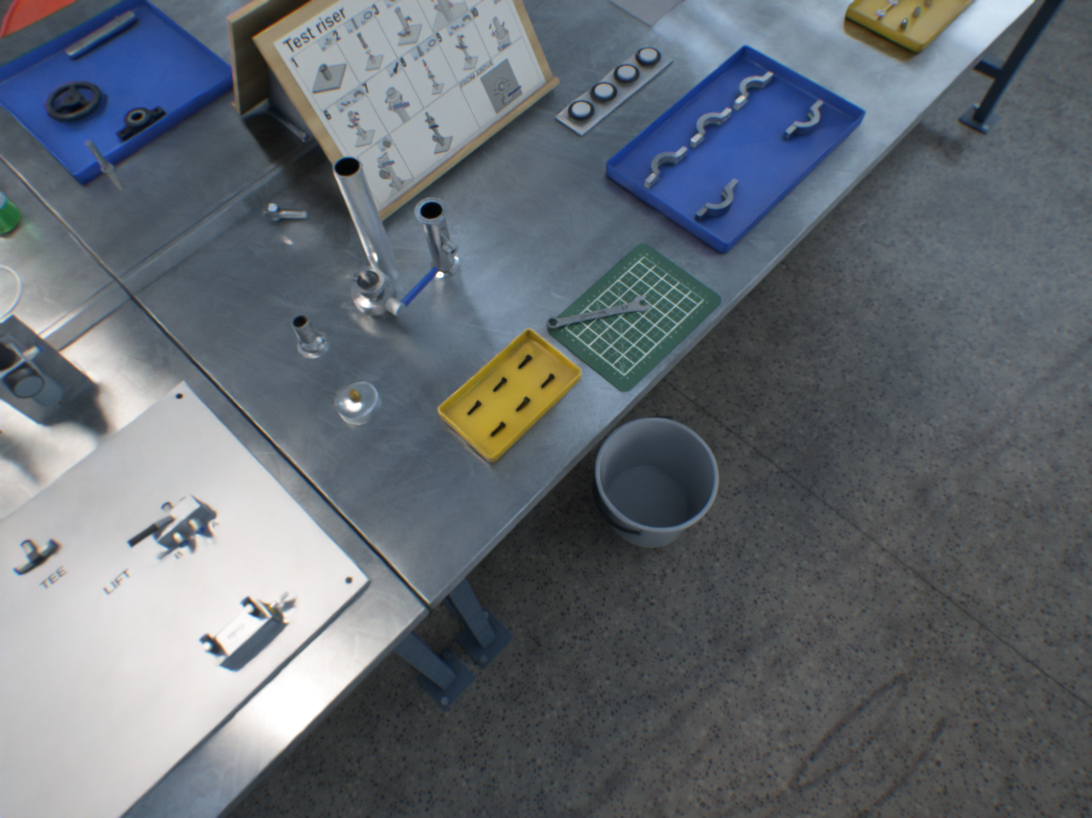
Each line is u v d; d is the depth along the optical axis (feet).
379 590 3.422
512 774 5.552
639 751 5.587
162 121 4.739
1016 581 6.030
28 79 5.071
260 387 3.931
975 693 5.668
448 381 3.902
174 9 5.367
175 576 3.452
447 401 3.764
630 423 5.921
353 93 4.076
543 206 4.413
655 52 4.853
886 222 7.710
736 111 4.676
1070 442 6.546
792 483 6.481
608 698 5.761
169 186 4.597
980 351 6.989
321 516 3.595
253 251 4.343
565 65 4.940
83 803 3.046
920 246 7.556
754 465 6.568
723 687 5.763
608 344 3.955
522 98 4.703
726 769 5.509
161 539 3.425
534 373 3.892
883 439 6.632
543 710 5.741
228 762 3.124
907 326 7.143
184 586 3.429
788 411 6.791
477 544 3.498
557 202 4.422
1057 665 5.737
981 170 7.971
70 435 3.849
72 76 5.072
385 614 3.372
